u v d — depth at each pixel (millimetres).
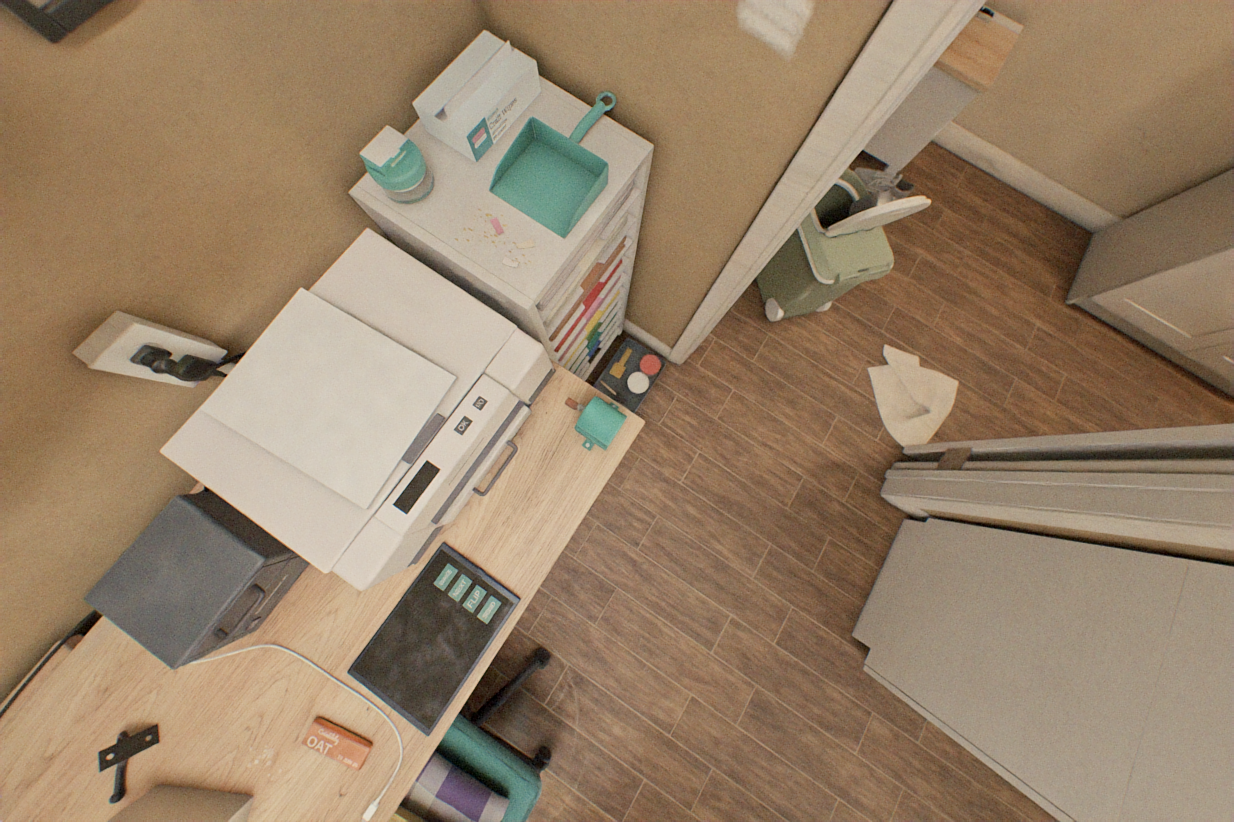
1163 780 643
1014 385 1596
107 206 397
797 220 634
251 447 509
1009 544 1072
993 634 981
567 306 763
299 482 503
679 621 1340
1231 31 1174
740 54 474
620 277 1044
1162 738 668
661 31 505
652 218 849
